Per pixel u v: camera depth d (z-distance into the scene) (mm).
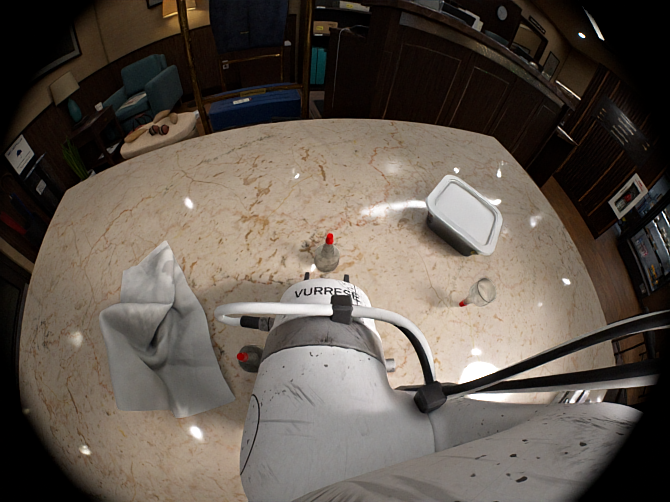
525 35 1924
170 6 782
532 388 52
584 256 1432
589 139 1370
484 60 631
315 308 109
